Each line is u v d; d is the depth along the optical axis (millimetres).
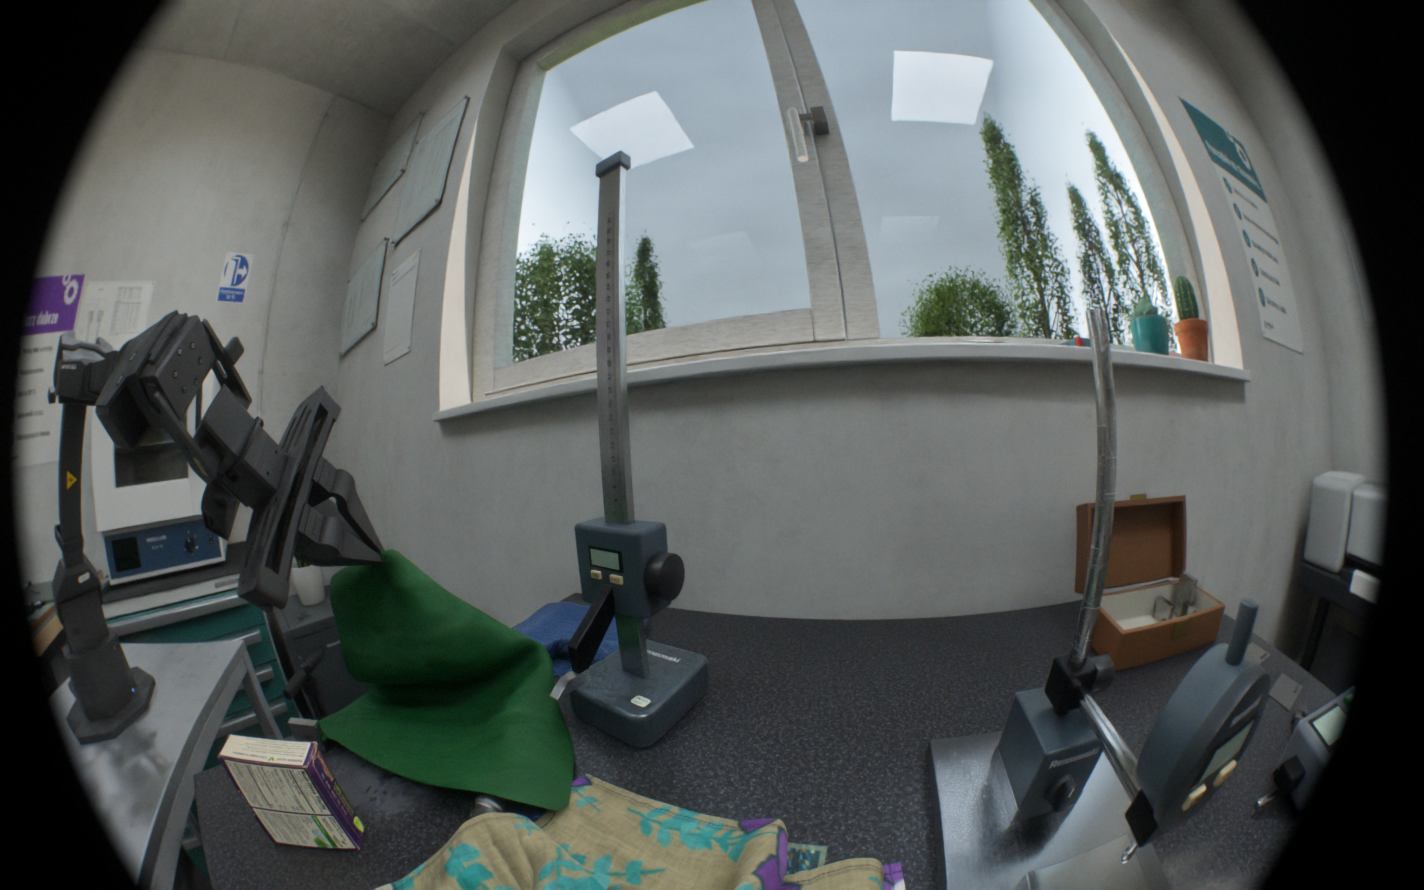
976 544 418
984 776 146
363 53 553
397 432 872
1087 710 93
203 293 402
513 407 676
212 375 371
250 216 519
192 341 58
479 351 854
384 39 556
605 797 195
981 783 142
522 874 114
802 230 561
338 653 780
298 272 839
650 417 572
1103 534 112
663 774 225
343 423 1087
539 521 669
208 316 452
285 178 619
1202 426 221
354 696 792
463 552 773
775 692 320
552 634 425
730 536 540
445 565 812
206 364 74
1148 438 288
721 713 297
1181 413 248
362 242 1033
